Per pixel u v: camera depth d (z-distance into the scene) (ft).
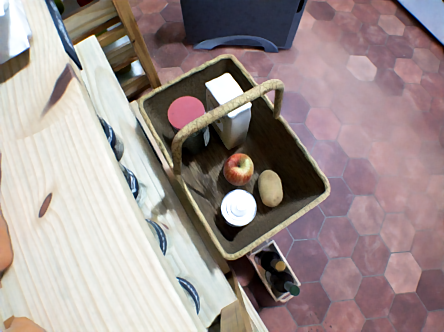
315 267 3.062
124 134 1.747
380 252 3.073
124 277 0.448
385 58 3.900
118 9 1.907
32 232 0.473
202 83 1.749
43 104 0.556
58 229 0.474
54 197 0.492
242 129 1.642
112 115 1.792
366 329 2.824
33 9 0.653
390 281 2.966
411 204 3.224
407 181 3.315
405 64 3.864
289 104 3.675
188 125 1.004
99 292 0.441
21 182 0.504
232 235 1.768
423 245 3.068
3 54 0.550
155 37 4.106
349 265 3.048
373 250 3.085
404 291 2.922
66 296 0.439
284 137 1.559
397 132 3.522
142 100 1.549
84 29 2.002
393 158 3.414
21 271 0.452
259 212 1.813
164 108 1.752
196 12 3.285
